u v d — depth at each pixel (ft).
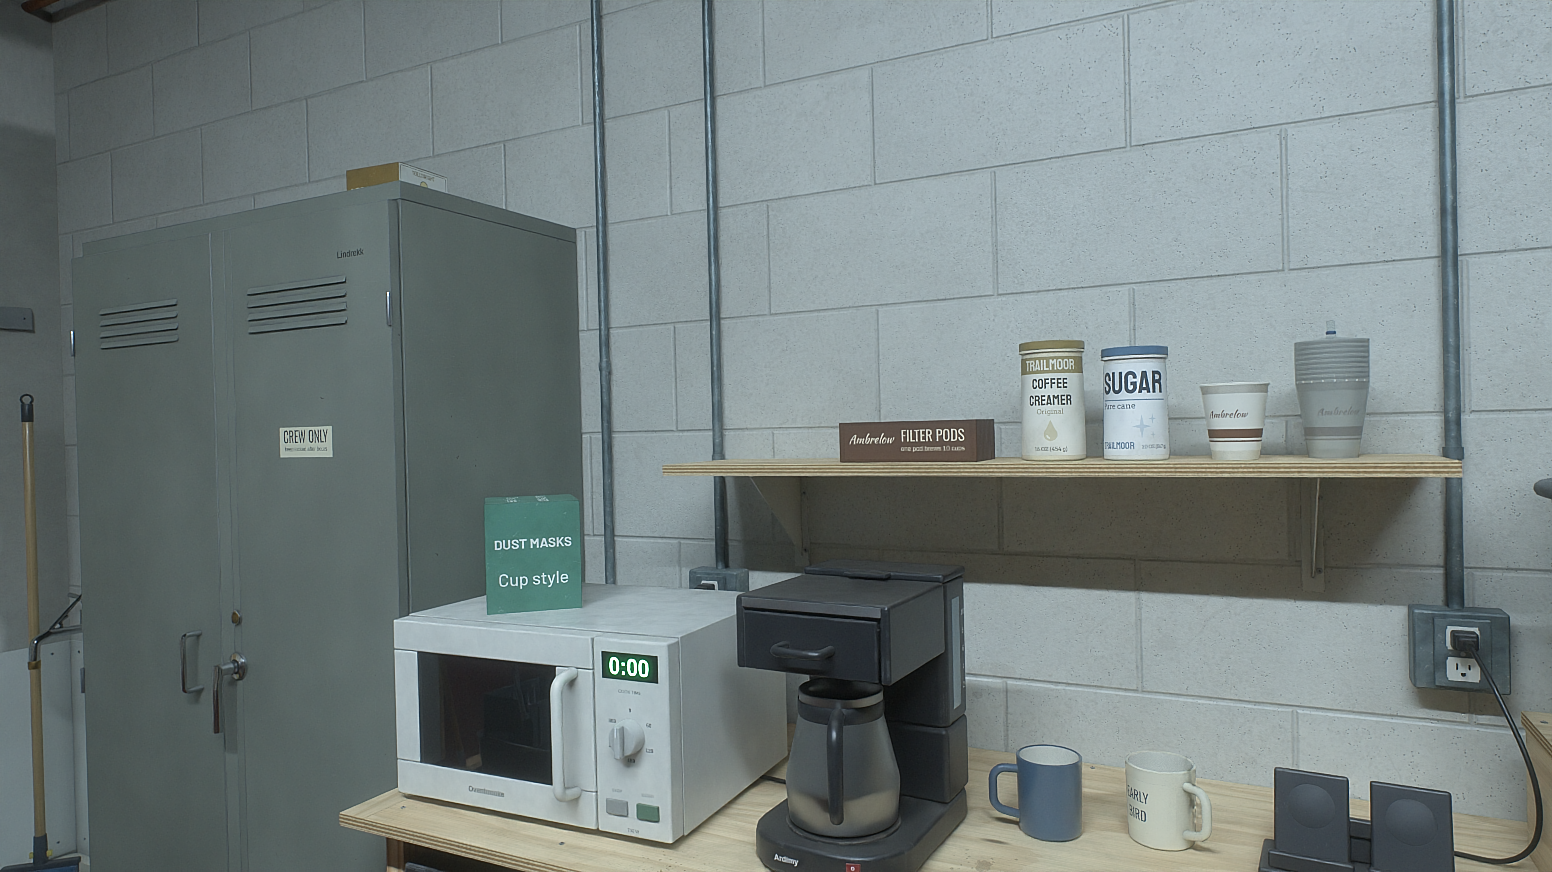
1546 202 3.895
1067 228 4.765
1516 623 3.965
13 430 8.629
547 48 6.258
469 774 4.274
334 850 5.110
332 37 7.202
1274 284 4.350
